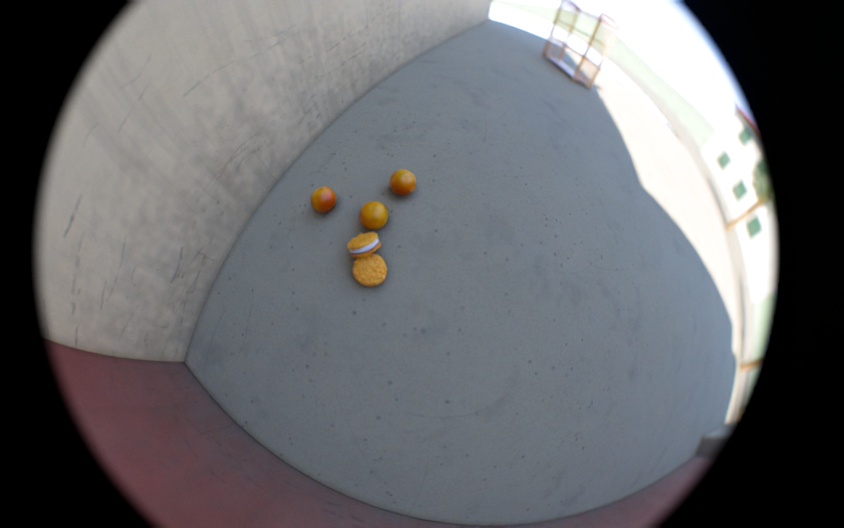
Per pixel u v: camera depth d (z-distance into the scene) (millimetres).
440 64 1021
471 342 469
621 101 1334
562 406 386
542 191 635
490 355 456
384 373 444
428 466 349
